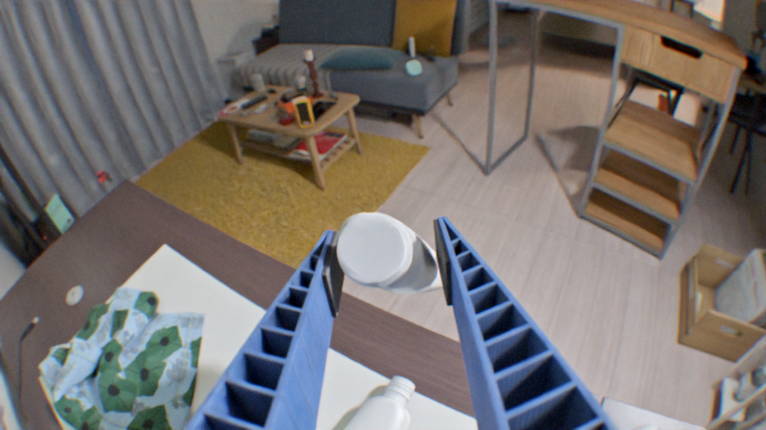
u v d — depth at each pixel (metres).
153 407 0.316
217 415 0.064
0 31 1.201
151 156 2.557
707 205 1.549
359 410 0.297
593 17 1.046
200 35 2.498
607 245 1.490
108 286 0.467
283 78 2.483
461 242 0.122
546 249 1.532
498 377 0.065
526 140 2.149
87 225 0.592
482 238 1.631
